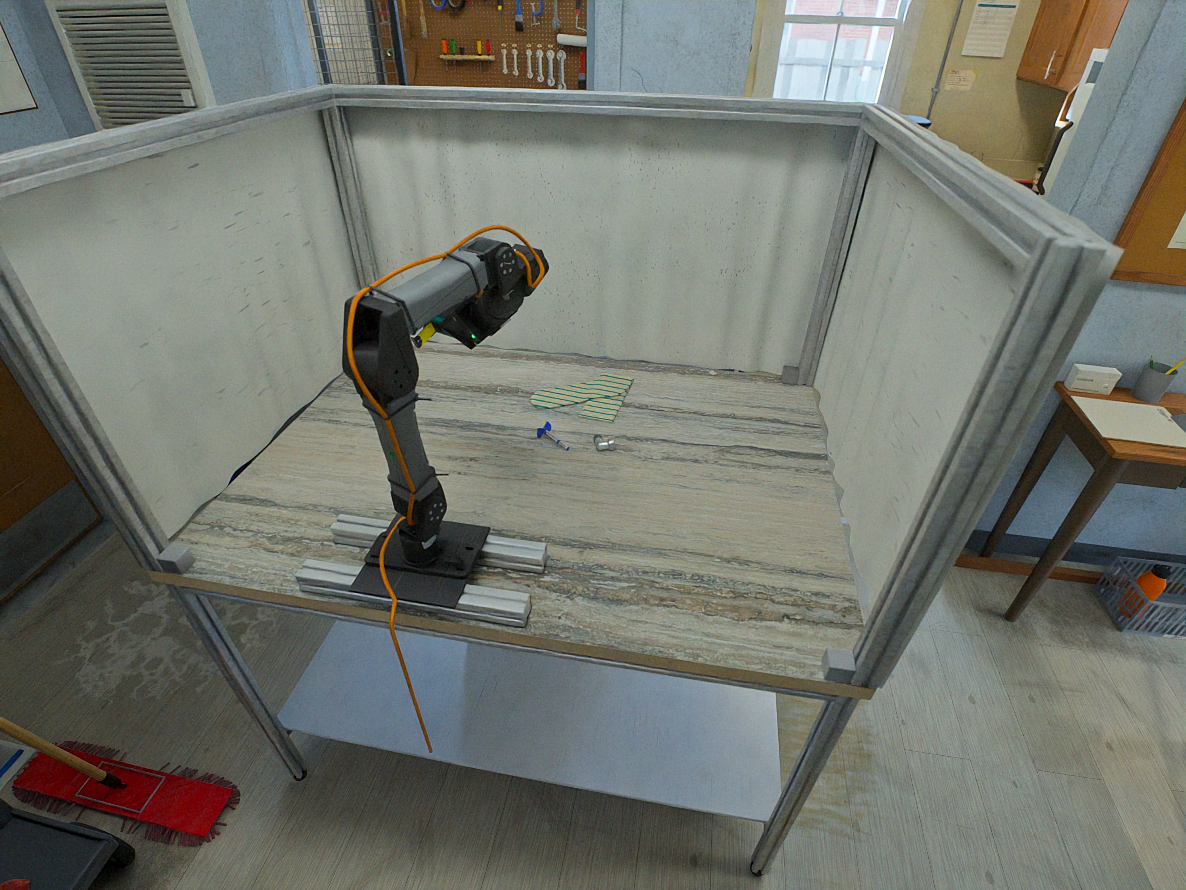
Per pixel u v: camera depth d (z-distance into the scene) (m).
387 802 1.553
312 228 1.466
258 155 1.247
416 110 1.423
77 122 1.931
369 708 1.523
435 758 1.425
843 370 1.371
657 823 1.522
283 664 1.874
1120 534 2.151
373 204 1.580
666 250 1.518
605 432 1.435
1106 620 2.039
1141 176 1.501
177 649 1.908
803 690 0.959
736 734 1.481
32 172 0.781
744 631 0.985
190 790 1.539
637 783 1.384
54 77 1.853
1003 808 1.550
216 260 1.170
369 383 0.801
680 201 1.444
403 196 1.558
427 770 1.621
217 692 1.791
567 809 1.547
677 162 1.392
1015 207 0.596
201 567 1.079
